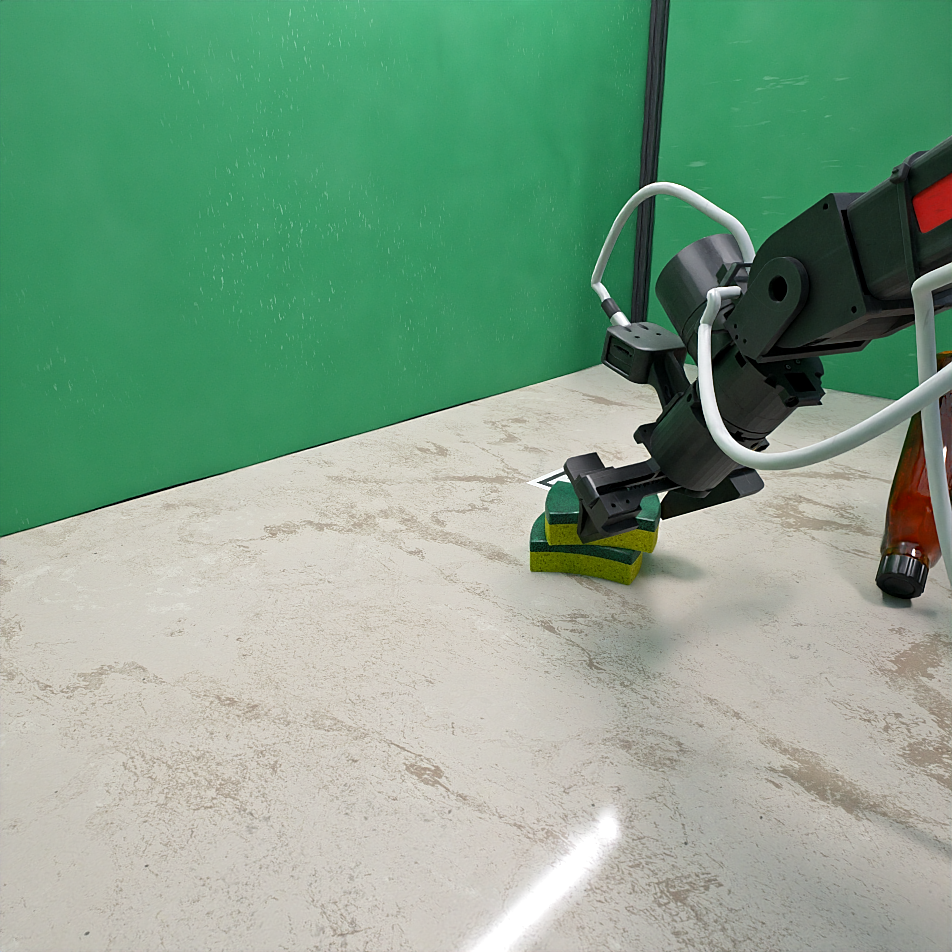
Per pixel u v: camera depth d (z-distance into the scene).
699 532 0.656
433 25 0.852
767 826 0.358
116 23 0.628
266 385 0.812
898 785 0.381
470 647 0.497
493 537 0.650
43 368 0.651
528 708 0.439
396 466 0.815
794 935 0.306
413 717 0.433
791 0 0.999
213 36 0.682
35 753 0.408
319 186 0.798
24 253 0.619
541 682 0.462
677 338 0.524
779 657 0.484
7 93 0.584
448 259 0.959
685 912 0.316
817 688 0.454
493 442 0.886
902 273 0.321
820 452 0.274
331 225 0.820
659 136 1.172
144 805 0.373
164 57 0.659
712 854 0.343
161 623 0.528
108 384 0.697
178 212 0.701
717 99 1.101
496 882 0.331
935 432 0.324
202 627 0.523
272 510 0.708
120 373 0.703
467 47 0.895
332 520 0.686
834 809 0.367
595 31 1.043
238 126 0.720
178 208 0.700
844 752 0.403
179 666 0.481
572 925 0.311
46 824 0.363
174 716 0.435
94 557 0.622
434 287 0.953
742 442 0.453
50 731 0.424
